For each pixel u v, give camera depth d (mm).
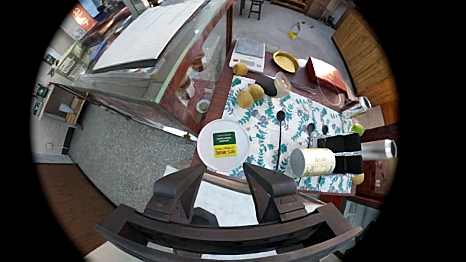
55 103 850
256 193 90
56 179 551
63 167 787
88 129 1256
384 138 505
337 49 1415
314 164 193
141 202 935
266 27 1575
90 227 438
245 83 352
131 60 123
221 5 171
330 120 297
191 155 1050
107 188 982
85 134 1237
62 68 161
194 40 137
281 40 1445
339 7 1173
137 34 150
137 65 122
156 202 57
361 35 726
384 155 112
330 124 293
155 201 57
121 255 338
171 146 1085
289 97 330
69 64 175
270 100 331
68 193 554
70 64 178
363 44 741
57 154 932
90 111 1358
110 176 1026
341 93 323
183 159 1044
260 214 74
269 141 298
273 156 286
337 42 1340
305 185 252
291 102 325
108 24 213
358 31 756
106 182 1005
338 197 570
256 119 318
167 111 138
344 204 478
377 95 762
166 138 1111
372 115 955
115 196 953
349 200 450
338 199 561
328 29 1682
